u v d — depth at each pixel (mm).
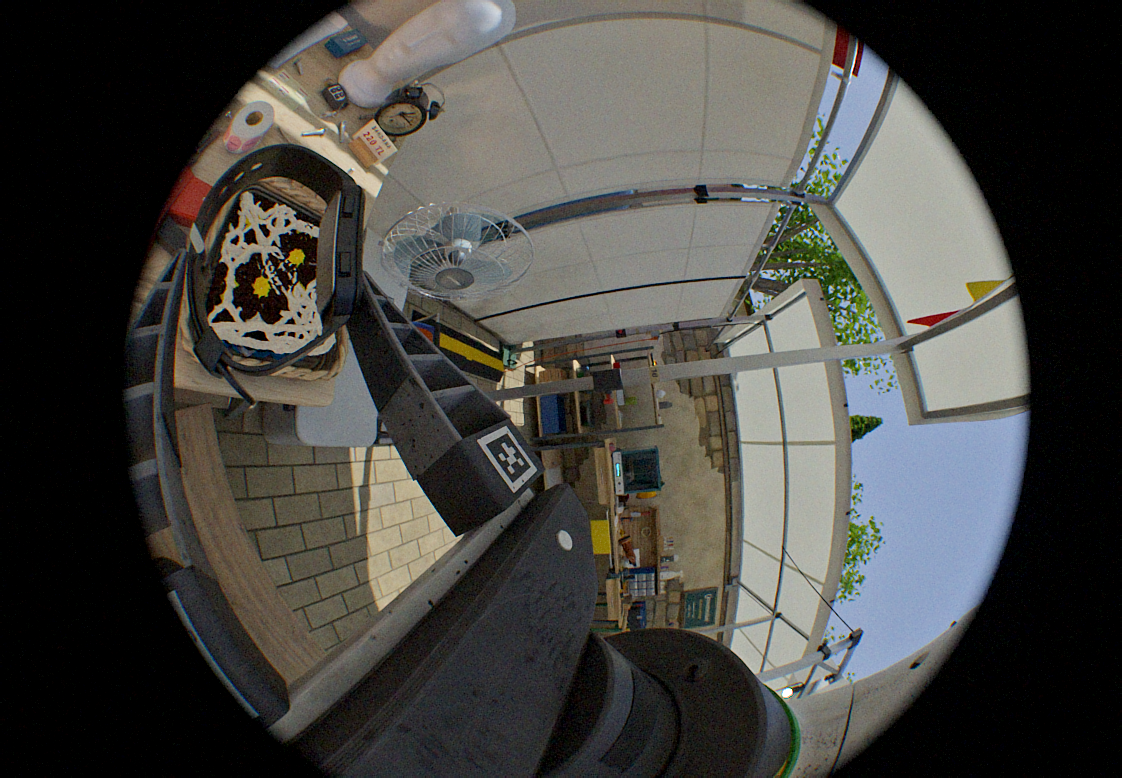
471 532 69
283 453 568
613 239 1082
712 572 2558
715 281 1428
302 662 133
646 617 2399
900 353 554
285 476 558
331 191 54
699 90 374
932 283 314
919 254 326
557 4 140
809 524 1507
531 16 171
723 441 2700
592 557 73
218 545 98
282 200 123
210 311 71
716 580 2531
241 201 69
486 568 52
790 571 1623
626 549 2179
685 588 2600
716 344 2809
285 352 159
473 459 71
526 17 172
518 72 337
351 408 555
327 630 480
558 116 497
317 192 52
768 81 262
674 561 2682
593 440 3043
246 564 136
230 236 72
